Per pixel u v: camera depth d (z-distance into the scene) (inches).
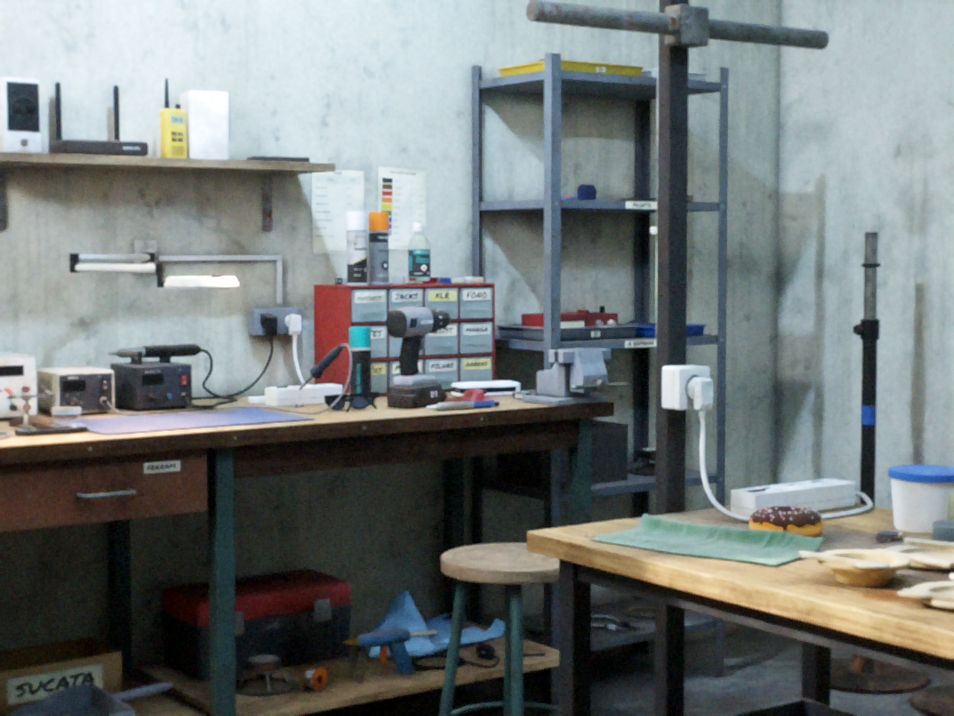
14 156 133.46
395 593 166.77
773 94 194.05
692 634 191.23
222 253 153.39
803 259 192.63
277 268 156.45
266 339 156.57
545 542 92.78
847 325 187.43
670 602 86.24
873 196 183.50
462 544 167.45
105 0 145.42
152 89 148.44
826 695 105.35
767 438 196.65
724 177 171.50
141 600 150.57
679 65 99.24
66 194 144.30
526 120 173.12
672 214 99.58
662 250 100.04
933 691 167.15
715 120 188.87
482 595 172.86
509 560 128.31
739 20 190.18
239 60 153.32
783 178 194.76
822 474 191.55
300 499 159.71
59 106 142.13
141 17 147.46
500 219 171.86
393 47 163.05
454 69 167.44
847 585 79.08
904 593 73.98
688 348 188.39
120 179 147.13
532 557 129.54
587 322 166.46
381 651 142.59
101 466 121.56
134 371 140.03
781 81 194.41
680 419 100.90
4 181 140.80
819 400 191.45
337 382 153.93
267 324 153.64
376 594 165.44
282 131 156.35
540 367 176.03
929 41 176.28
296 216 157.73
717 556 85.91
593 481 167.03
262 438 127.92
